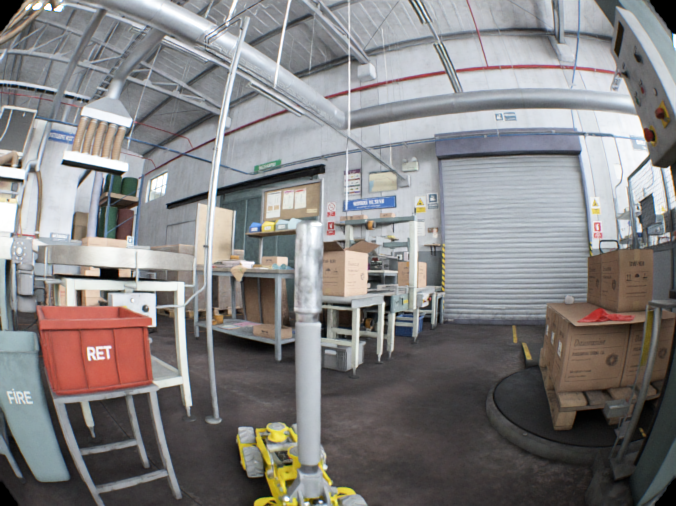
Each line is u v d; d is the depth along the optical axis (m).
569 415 0.950
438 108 3.773
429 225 5.302
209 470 0.938
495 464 0.950
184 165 9.447
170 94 6.472
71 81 5.362
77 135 2.265
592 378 1.015
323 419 1.566
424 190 5.372
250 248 7.303
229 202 7.789
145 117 8.447
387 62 5.824
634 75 0.384
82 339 0.558
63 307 0.672
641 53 0.277
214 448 1.123
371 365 2.681
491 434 1.226
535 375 1.784
